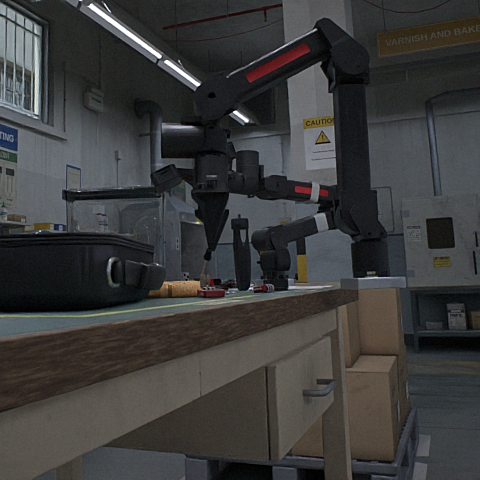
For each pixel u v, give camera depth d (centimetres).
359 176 105.0
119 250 60.5
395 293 259.8
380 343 259.1
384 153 712.7
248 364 76.1
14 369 30.1
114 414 46.0
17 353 30.4
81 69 577.6
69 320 42.2
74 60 567.8
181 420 87.6
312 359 104.5
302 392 95.8
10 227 457.0
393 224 689.0
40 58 536.3
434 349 624.2
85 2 419.6
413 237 608.7
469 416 331.1
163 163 657.4
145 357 42.7
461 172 676.1
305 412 96.5
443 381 440.6
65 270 55.5
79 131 563.9
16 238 56.3
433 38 455.1
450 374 469.2
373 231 101.8
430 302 668.8
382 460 211.3
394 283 100.6
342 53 107.2
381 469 207.3
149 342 43.5
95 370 36.7
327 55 111.5
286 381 87.6
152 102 669.2
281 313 77.2
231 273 765.0
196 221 628.7
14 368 30.1
